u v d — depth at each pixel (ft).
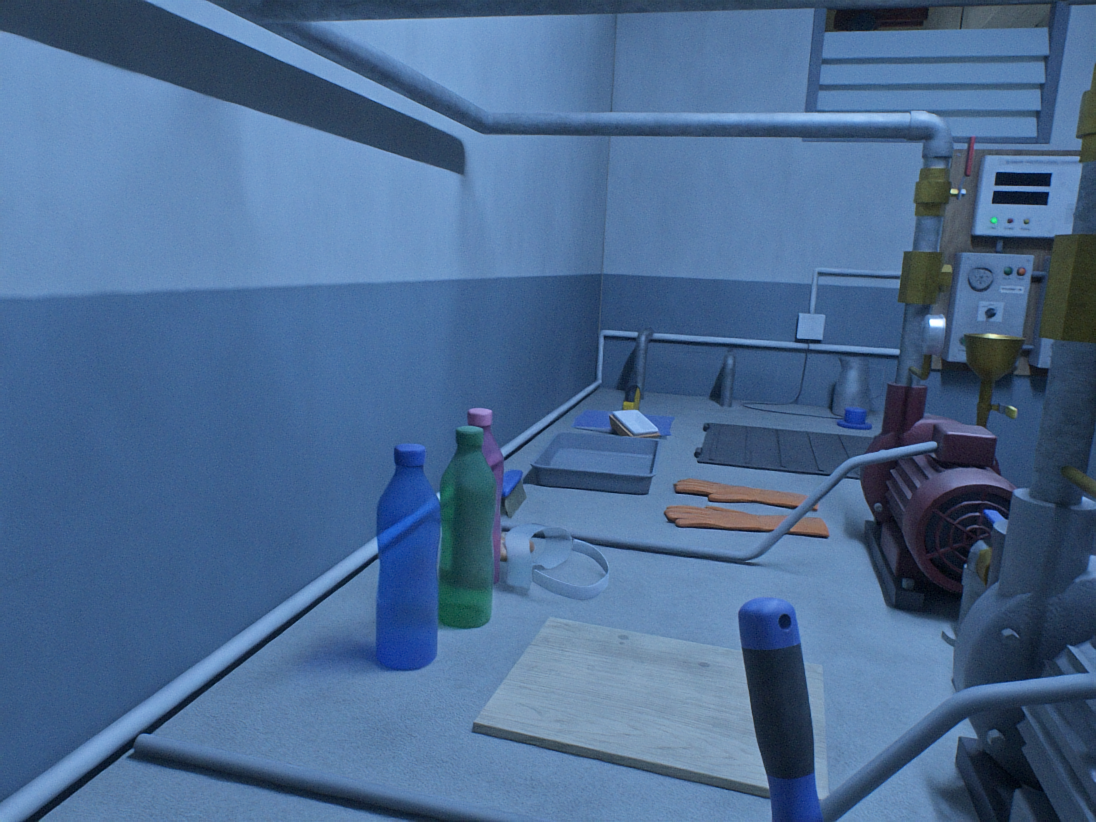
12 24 2.098
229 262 3.048
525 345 7.185
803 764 1.341
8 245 2.144
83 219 2.374
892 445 4.783
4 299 2.146
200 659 3.091
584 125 4.966
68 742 2.495
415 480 5.002
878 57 9.275
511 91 6.160
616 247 10.336
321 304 3.726
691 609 3.943
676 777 2.648
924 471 4.169
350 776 2.580
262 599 3.468
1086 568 2.396
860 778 2.043
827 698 3.179
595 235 9.815
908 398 4.728
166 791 2.471
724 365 9.571
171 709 2.953
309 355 3.663
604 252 10.384
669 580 4.291
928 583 4.411
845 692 3.231
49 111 2.229
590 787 2.579
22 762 2.335
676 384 10.441
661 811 2.481
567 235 8.382
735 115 4.757
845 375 9.301
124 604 2.675
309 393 3.693
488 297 6.063
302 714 2.910
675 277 10.217
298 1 2.698
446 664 3.309
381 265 4.286
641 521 5.246
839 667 3.432
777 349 10.057
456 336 5.476
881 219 9.518
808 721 1.357
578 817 2.438
